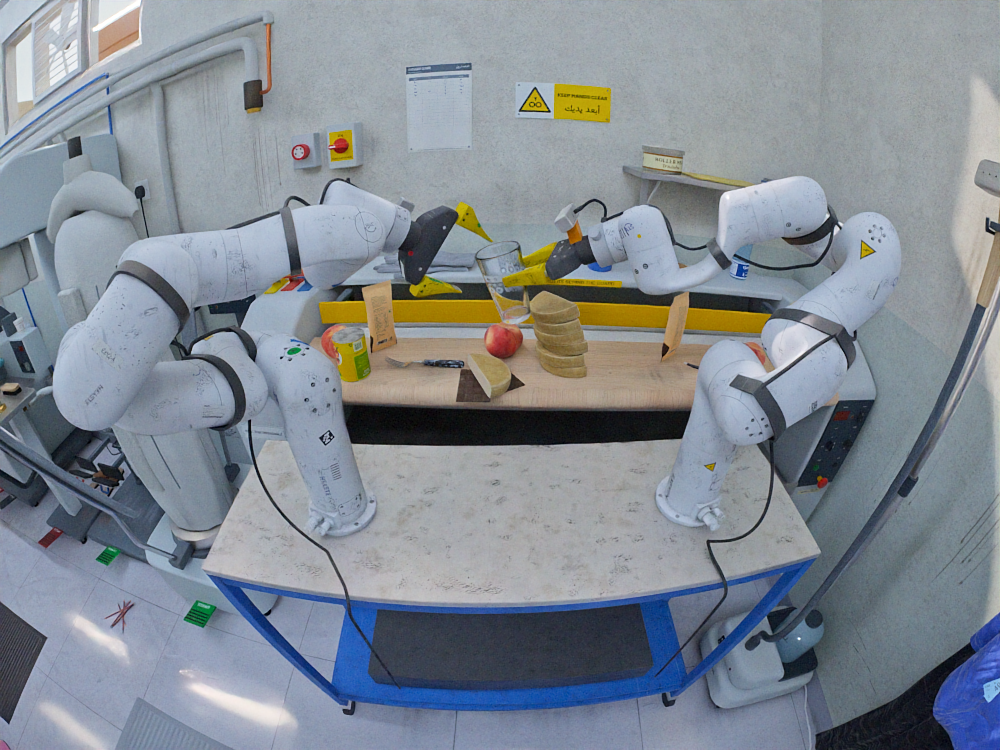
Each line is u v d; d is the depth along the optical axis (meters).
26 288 1.467
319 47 1.040
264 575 0.555
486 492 0.740
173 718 0.829
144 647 1.032
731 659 0.968
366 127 1.202
